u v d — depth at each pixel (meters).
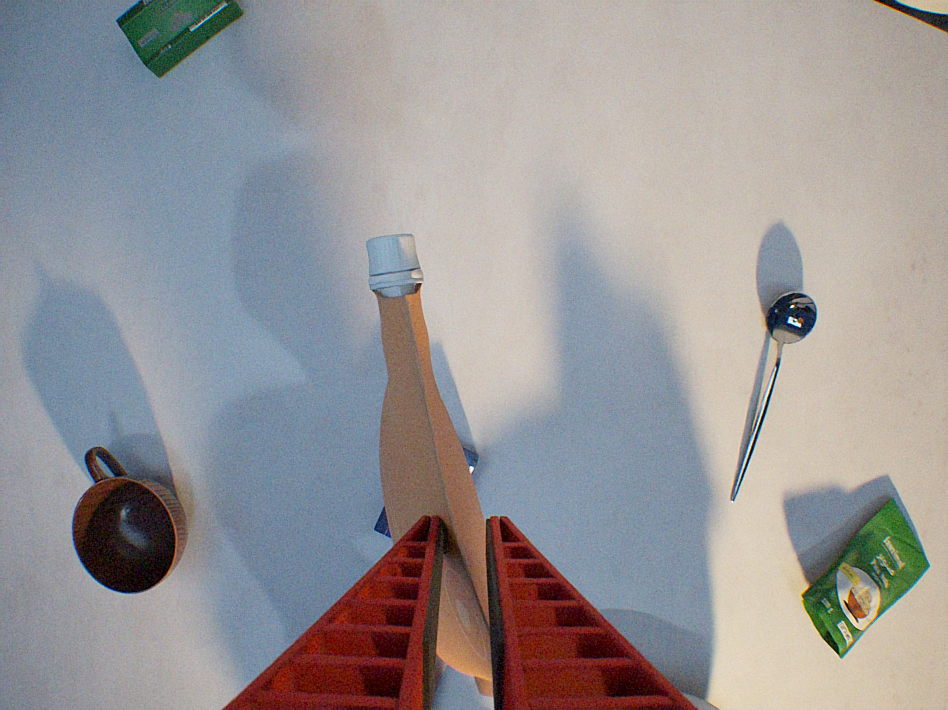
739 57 0.615
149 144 0.643
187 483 0.634
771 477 0.606
